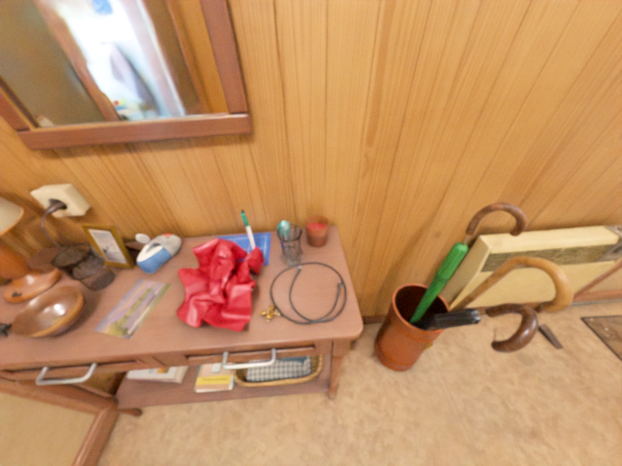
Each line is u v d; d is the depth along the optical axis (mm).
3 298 605
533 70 490
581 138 604
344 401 1038
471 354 1153
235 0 392
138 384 965
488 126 567
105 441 968
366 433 954
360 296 1094
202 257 592
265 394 914
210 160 585
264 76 469
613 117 570
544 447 894
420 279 1023
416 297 993
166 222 715
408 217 761
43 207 651
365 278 992
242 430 983
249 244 702
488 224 807
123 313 551
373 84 490
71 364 564
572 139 604
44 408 767
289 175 628
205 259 600
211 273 590
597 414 958
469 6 414
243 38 426
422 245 864
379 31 431
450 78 491
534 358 1124
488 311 544
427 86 499
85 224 601
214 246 587
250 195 664
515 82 504
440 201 722
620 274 1122
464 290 918
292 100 502
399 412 998
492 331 1230
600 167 670
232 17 406
